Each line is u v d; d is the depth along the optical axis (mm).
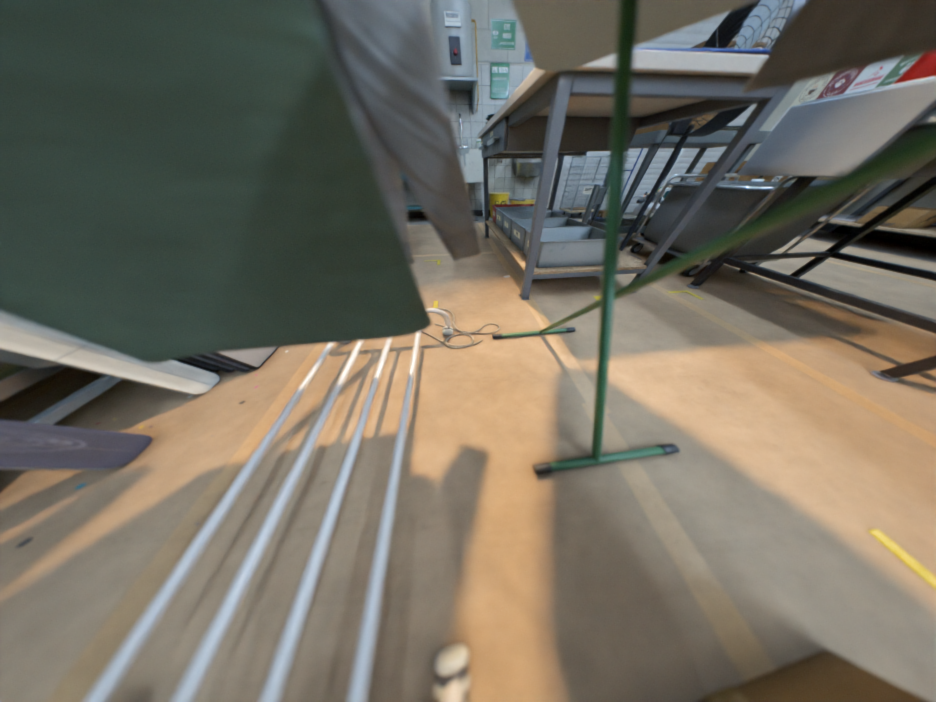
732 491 471
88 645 323
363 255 243
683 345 861
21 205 168
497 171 2874
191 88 131
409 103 252
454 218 362
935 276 916
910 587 362
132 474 506
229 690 294
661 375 737
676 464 515
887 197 2031
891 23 212
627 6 248
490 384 711
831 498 460
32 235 185
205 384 693
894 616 339
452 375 744
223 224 195
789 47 273
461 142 2552
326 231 212
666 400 657
